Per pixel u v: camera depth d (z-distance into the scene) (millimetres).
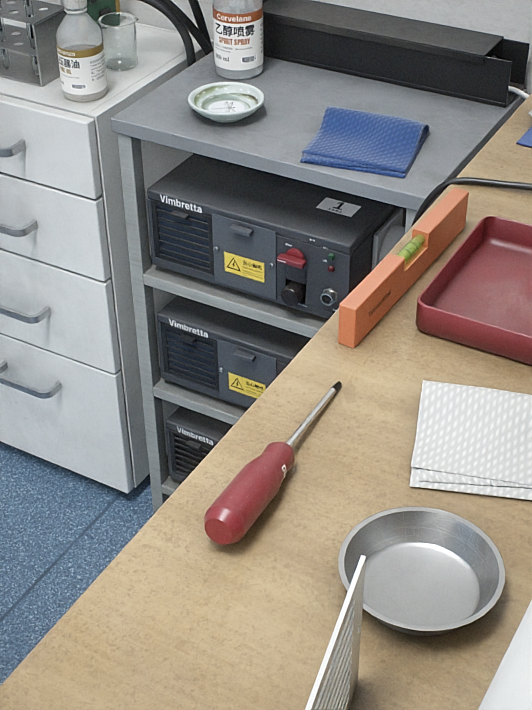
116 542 1842
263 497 777
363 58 1521
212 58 1595
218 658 698
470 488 812
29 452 1964
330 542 775
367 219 1435
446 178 1312
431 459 833
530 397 865
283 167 1351
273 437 862
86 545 1837
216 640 709
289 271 1455
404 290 1012
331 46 1536
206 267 1528
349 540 746
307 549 770
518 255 1060
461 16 1512
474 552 751
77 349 1745
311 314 1496
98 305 1666
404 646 705
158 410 1734
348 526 787
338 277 1420
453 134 1400
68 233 1614
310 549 770
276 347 1556
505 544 772
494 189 1166
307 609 729
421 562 759
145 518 1885
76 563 1806
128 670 692
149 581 748
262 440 859
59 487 1945
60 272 1669
